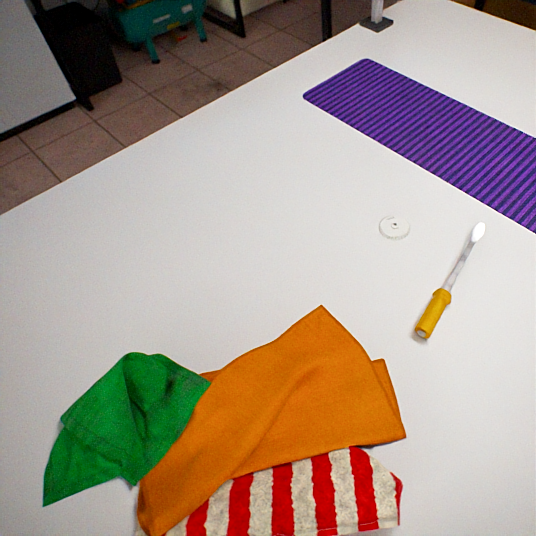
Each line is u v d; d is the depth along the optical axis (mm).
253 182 774
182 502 433
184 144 841
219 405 503
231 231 705
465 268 655
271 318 607
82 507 470
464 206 733
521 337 585
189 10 2503
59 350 582
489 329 593
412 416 524
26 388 551
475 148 818
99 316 613
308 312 613
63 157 2029
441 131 850
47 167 1991
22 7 1833
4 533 456
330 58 1028
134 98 2315
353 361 565
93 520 462
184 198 752
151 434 502
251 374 527
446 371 558
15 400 542
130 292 636
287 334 591
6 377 560
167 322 606
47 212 736
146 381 533
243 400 506
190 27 2791
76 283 647
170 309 618
